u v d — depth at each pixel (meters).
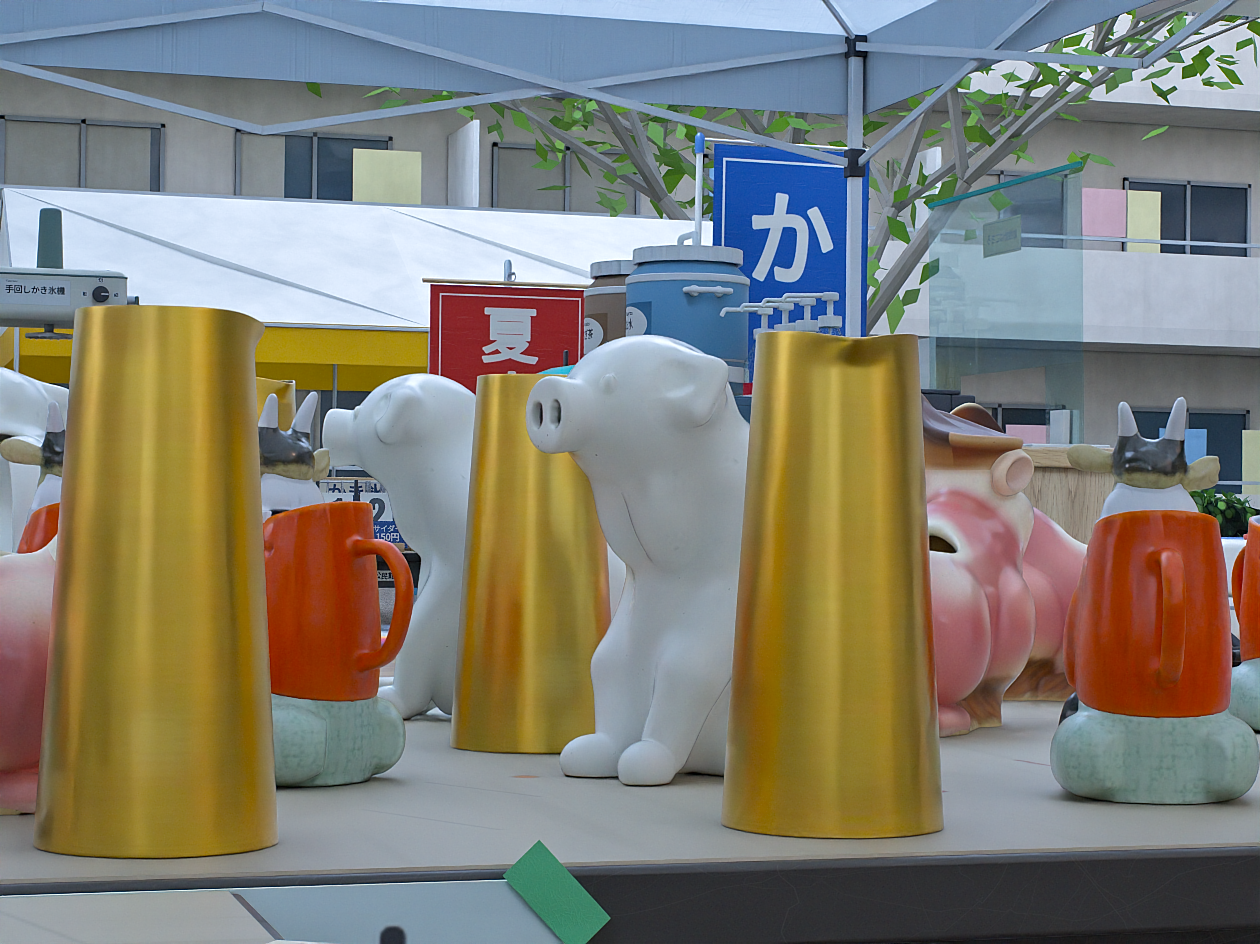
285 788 0.760
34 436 0.982
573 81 6.159
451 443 1.009
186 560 0.609
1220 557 0.750
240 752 0.615
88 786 0.605
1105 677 0.746
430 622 1.004
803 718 0.658
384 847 0.628
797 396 0.666
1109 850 0.646
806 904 0.618
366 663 0.765
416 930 0.587
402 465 1.010
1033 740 0.957
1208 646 0.742
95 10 5.828
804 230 6.745
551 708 0.880
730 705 0.682
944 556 0.977
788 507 0.665
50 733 0.616
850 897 0.621
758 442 0.676
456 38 6.075
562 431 0.772
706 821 0.689
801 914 0.617
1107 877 0.641
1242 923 0.653
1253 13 10.523
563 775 0.807
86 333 0.618
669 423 0.774
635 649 0.803
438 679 1.019
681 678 0.781
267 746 0.627
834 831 0.654
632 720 0.805
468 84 6.082
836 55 6.359
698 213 6.650
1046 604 1.156
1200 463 0.770
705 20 6.239
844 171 6.348
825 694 0.657
